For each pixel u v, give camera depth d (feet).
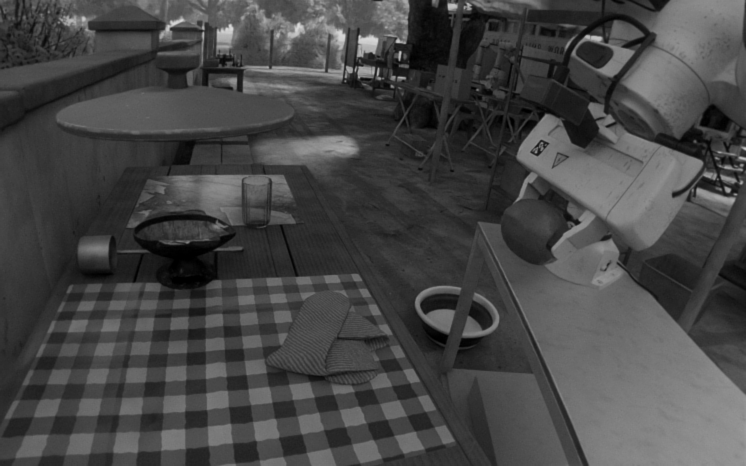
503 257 3.228
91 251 2.135
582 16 7.426
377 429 1.565
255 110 1.185
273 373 1.773
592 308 2.669
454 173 14.319
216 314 2.062
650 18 2.197
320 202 3.623
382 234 9.202
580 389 1.948
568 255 1.099
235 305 2.171
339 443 1.482
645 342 2.349
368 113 23.622
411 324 6.404
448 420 1.640
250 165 4.355
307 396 1.676
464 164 15.635
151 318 1.965
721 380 2.047
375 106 26.485
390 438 1.531
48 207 2.598
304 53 55.522
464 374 4.459
